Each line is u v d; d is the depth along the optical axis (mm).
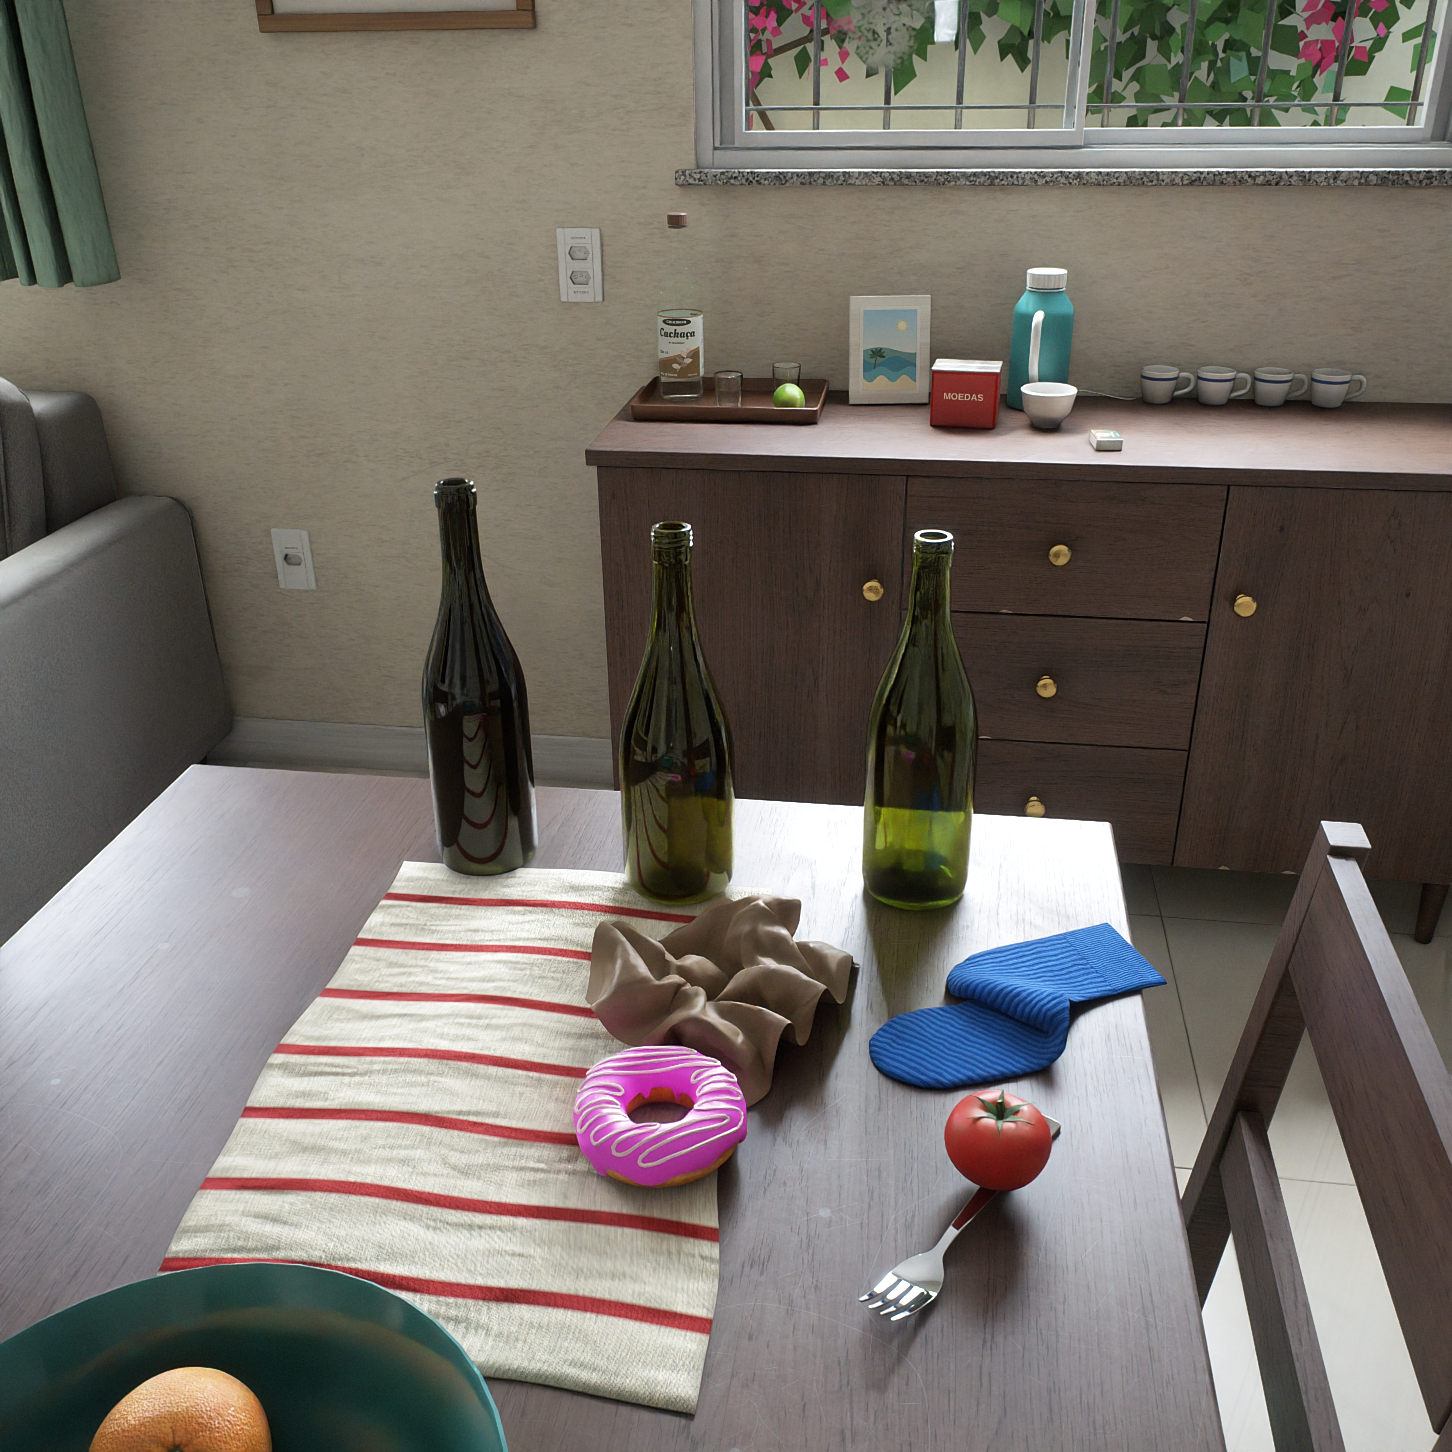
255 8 2290
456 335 2479
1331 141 2179
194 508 2708
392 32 2275
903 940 1023
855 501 2071
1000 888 1083
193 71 2349
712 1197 798
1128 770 2195
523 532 2625
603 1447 660
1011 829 1162
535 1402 682
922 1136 842
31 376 2638
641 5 2201
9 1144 846
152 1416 580
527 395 2508
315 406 2578
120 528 2456
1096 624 2098
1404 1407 1534
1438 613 2013
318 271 2466
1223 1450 655
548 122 2299
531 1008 956
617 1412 676
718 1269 752
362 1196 803
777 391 2227
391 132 2344
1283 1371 794
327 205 2413
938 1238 771
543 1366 699
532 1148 836
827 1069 897
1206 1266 1028
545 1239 773
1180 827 2225
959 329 2344
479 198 2369
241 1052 920
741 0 2192
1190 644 2089
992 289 2308
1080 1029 929
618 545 2159
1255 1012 952
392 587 2718
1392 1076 711
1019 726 2190
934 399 2155
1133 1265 752
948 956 1004
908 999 961
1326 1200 1805
